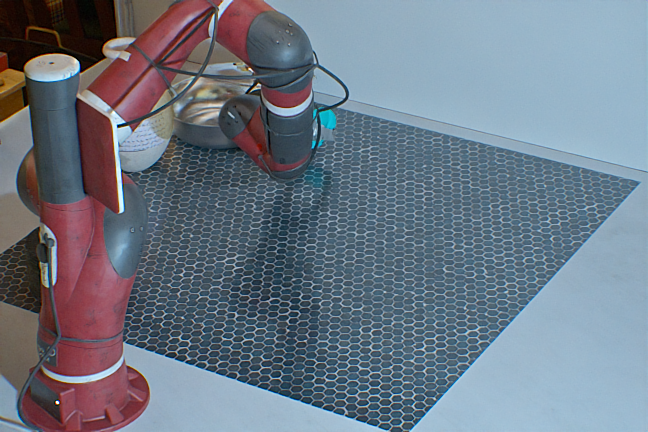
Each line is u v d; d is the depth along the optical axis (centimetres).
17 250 344.1
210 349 313.4
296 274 334.2
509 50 370.0
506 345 312.5
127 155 363.7
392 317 320.9
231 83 378.9
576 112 368.1
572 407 296.3
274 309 324.0
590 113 366.5
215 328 319.1
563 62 364.6
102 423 293.8
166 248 343.5
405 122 387.2
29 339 317.6
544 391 300.4
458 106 382.8
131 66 301.9
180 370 308.2
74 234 281.1
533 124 374.9
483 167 368.6
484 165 369.3
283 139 321.6
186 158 375.0
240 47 303.0
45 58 272.7
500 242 342.5
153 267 337.6
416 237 344.9
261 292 329.1
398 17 380.9
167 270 336.5
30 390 301.3
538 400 298.2
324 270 335.2
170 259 339.9
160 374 307.3
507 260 336.8
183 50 305.5
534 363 307.6
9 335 318.8
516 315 320.5
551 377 303.9
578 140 370.8
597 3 354.6
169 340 316.1
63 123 272.1
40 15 533.7
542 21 363.0
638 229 345.7
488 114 379.7
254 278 333.4
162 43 302.9
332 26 391.0
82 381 291.4
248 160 373.6
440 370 306.3
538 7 362.0
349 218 351.8
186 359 310.9
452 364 307.7
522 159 371.2
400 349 312.0
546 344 312.5
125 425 294.5
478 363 307.9
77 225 280.7
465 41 374.7
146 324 320.7
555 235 344.3
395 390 301.5
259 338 316.0
